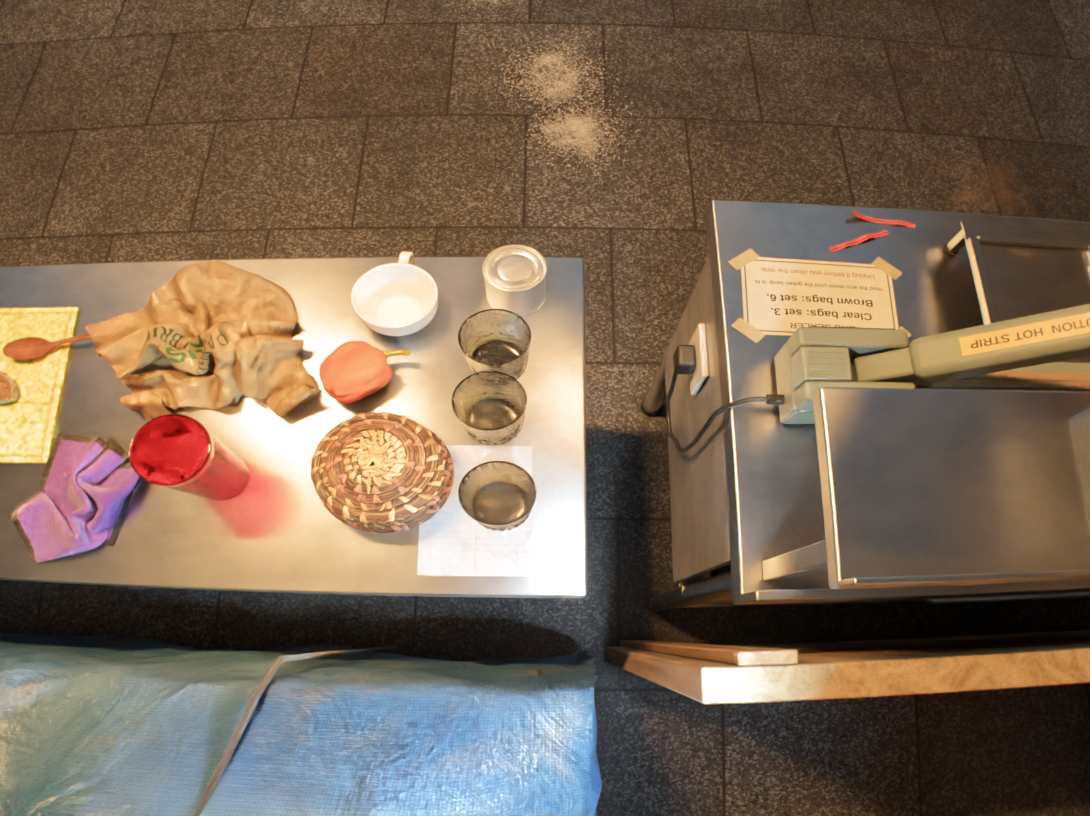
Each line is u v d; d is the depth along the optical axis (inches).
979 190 78.64
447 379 39.49
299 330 40.22
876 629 63.89
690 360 40.91
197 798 24.56
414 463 34.21
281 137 78.89
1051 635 47.17
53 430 38.11
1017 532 21.99
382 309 40.31
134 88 81.20
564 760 29.68
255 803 24.46
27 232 74.93
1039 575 20.42
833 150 79.66
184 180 77.05
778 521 33.11
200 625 62.93
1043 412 23.24
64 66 82.39
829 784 59.71
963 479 22.50
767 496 33.45
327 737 28.40
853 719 61.45
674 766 60.14
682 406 47.32
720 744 60.74
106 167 77.59
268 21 84.58
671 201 76.95
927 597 31.58
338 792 25.10
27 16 85.15
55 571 35.88
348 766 26.58
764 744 60.77
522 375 39.63
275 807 24.33
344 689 31.16
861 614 64.30
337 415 38.77
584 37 84.11
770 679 25.41
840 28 85.84
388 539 36.85
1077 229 38.40
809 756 60.46
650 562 65.50
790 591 29.84
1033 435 22.99
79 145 78.57
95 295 40.74
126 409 38.65
